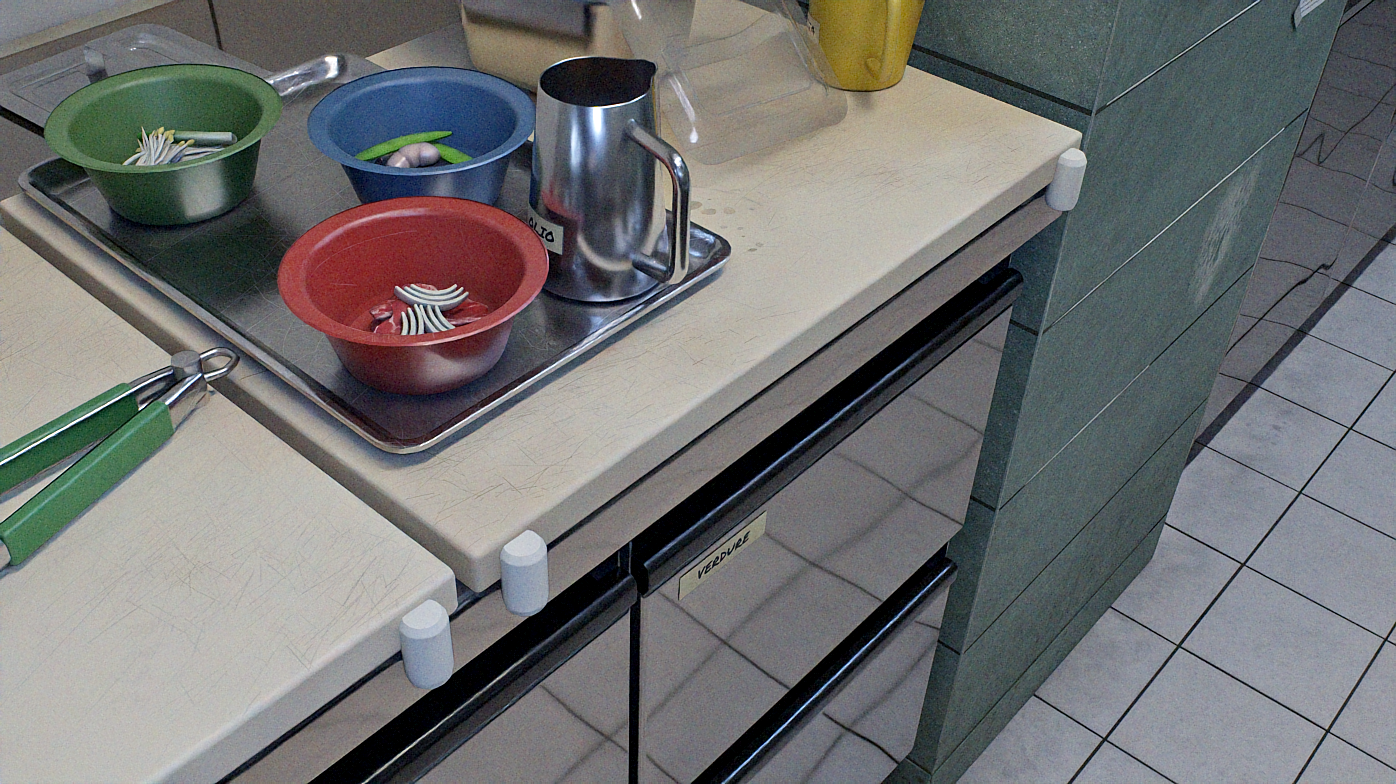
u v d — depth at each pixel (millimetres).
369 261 759
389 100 881
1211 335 1575
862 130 960
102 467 640
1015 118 982
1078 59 979
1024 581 1429
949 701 1419
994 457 1216
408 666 621
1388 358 2273
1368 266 2490
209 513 647
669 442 719
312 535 638
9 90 1024
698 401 725
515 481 671
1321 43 1378
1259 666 1749
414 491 663
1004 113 987
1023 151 945
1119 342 1301
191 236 827
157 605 601
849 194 892
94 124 851
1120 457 1504
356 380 726
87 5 1124
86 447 670
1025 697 1672
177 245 819
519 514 653
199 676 572
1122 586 1818
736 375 744
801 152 933
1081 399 1289
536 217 769
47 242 825
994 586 1350
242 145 807
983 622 1378
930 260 867
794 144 941
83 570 616
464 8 963
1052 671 1723
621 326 751
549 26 926
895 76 1007
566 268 771
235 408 707
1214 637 1785
